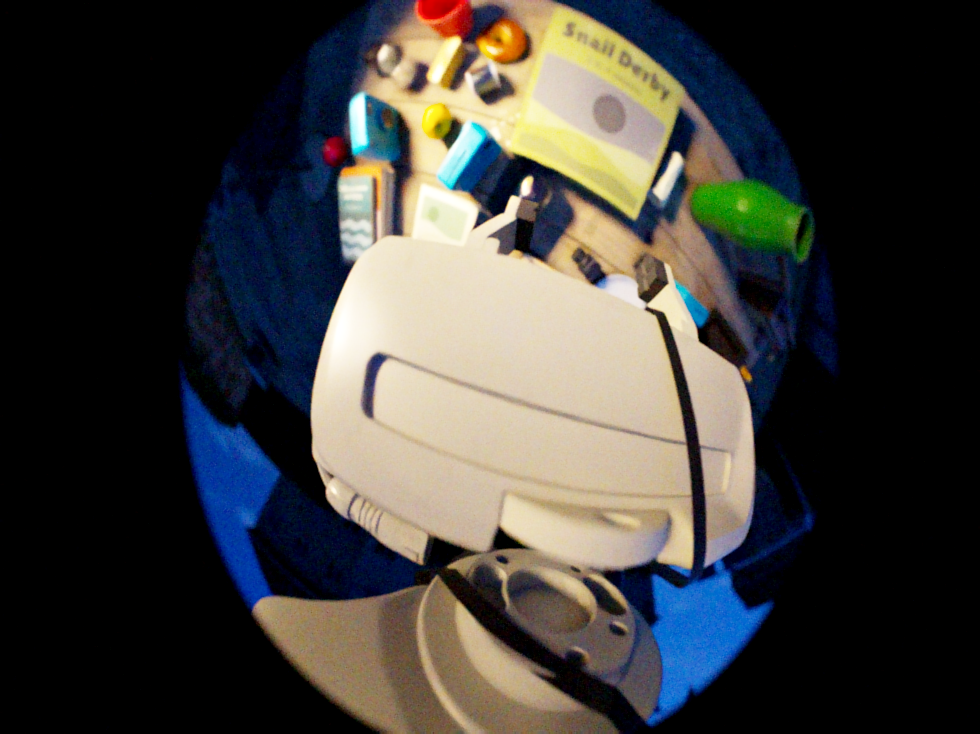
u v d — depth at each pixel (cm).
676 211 31.2
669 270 7.9
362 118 18.8
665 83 13.6
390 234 43.1
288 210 90.5
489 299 5.2
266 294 148.3
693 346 5.6
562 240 41.6
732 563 58.2
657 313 5.8
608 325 5.4
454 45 16.0
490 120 28.4
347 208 32.3
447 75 20.9
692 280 38.8
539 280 5.5
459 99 25.6
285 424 337.4
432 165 34.3
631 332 5.4
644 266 9.0
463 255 5.6
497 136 30.3
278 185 74.0
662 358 5.3
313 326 168.8
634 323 5.5
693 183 26.1
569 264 44.5
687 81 32.2
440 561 358.5
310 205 92.2
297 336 185.1
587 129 23.5
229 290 150.2
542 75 18.9
